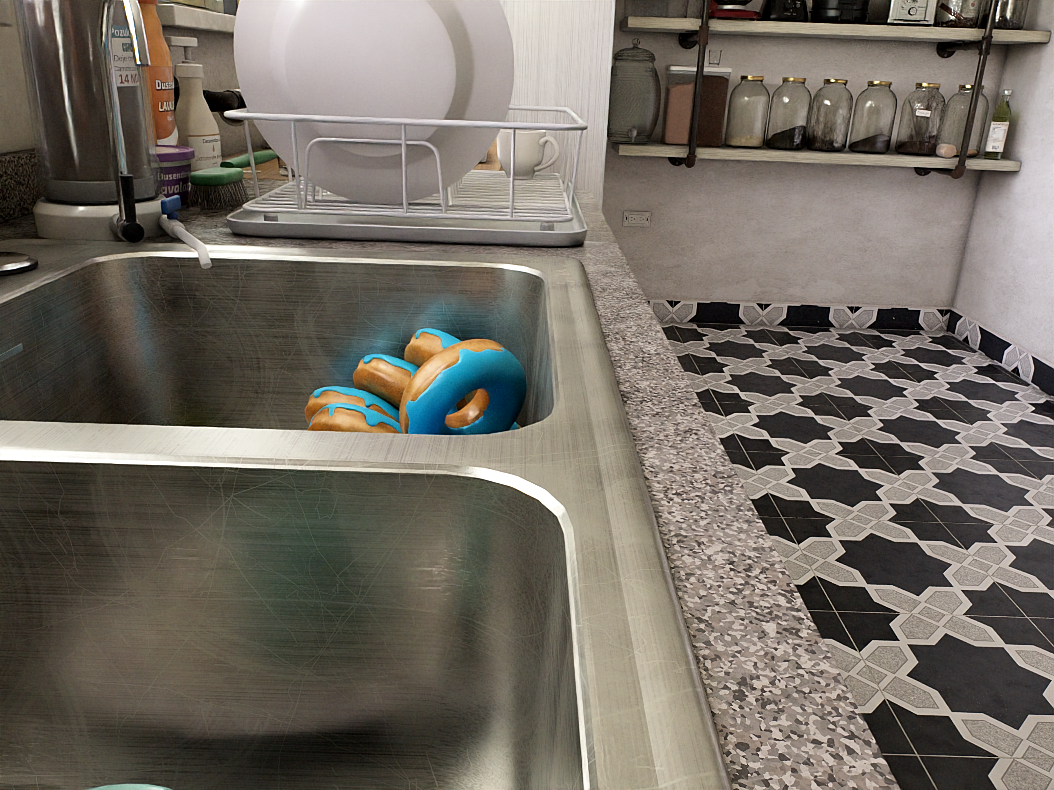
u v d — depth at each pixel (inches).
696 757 8.09
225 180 36.71
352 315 29.15
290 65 30.66
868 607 72.69
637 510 12.63
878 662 65.84
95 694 15.19
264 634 14.84
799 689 9.27
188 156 36.59
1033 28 131.63
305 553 14.40
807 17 129.42
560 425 15.73
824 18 129.25
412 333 29.32
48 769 15.65
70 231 30.02
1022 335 131.83
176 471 13.99
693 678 9.18
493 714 14.78
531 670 13.76
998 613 72.50
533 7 114.21
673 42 138.59
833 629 69.61
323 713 15.28
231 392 29.94
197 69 43.24
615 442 14.92
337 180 33.33
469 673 14.88
